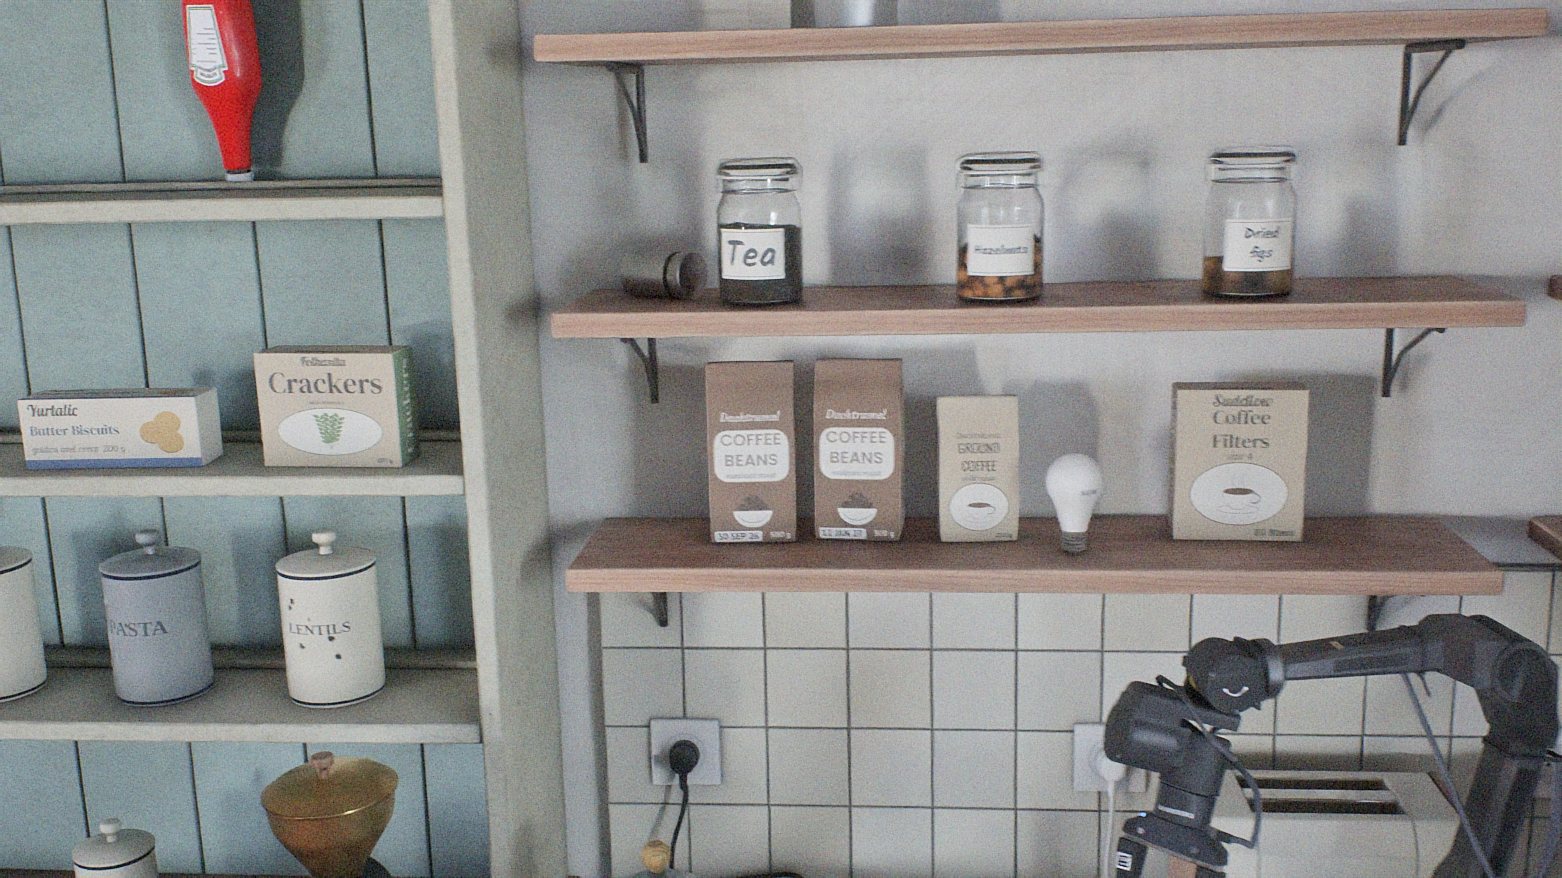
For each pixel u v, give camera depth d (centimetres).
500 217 162.1
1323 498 176.9
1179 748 141.7
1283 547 164.3
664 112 172.9
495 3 161.0
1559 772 145.3
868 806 187.4
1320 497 176.9
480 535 157.7
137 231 177.7
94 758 193.0
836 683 183.8
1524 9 142.9
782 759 186.5
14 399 183.3
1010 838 186.5
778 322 154.5
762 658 183.8
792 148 172.7
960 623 181.1
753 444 167.5
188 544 185.7
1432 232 169.6
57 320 180.7
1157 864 185.8
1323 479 176.5
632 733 187.3
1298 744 181.2
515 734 167.3
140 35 172.7
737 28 170.3
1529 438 173.7
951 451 166.4
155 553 171.3
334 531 169.7
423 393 179.3
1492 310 149.0
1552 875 182.3
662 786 188.5
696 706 185.8
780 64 170.8
